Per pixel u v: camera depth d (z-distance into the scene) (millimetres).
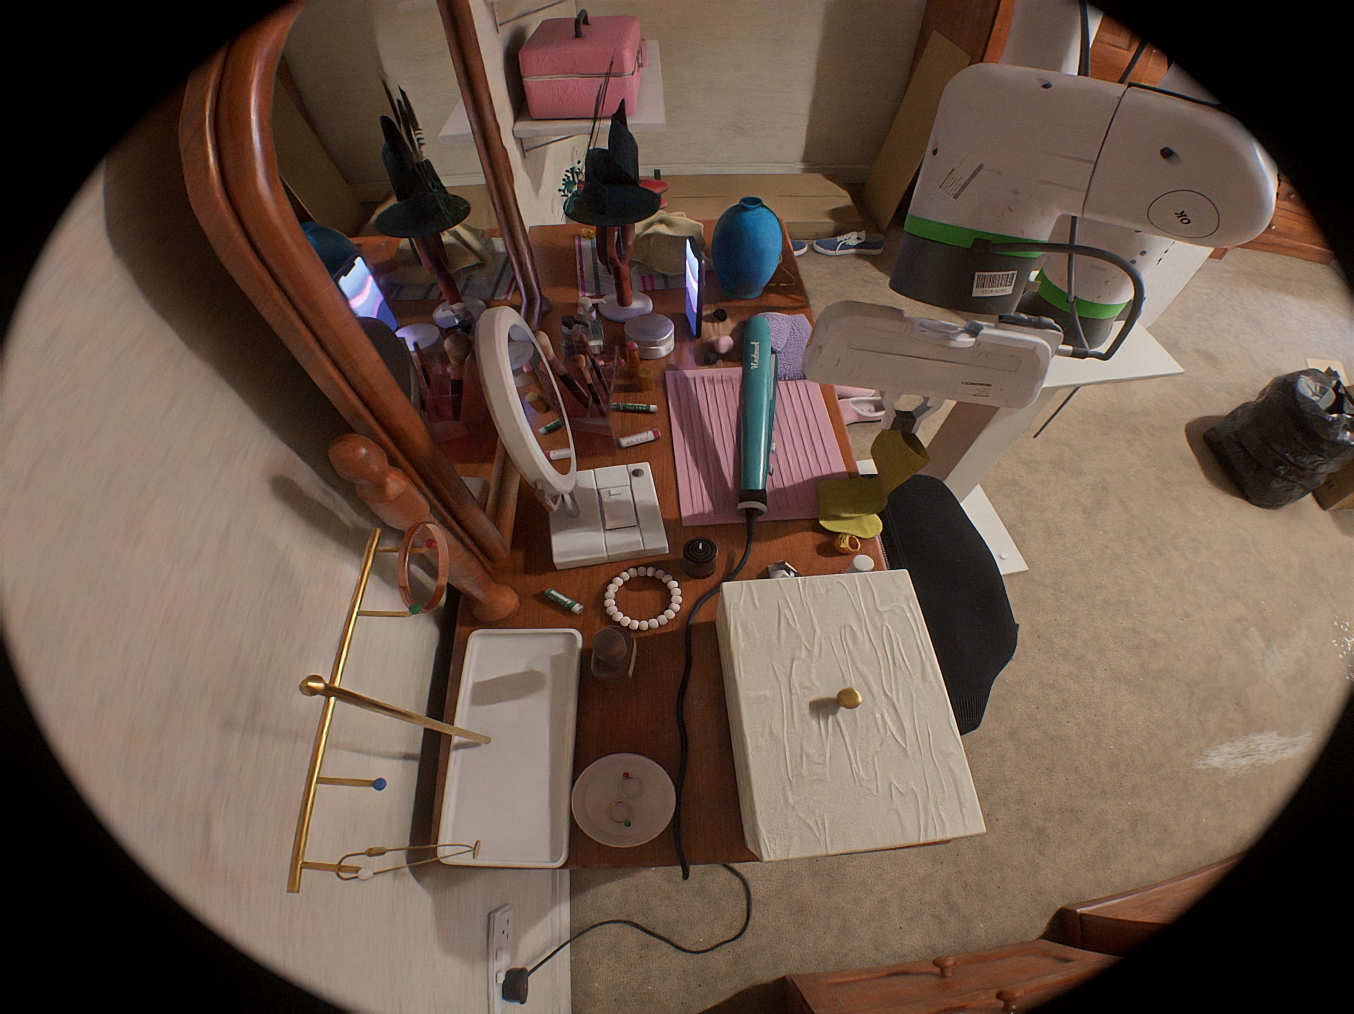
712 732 542
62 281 200
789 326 841
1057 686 1277
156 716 246
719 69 2111
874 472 1612
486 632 583
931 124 1909
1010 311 436
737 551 653
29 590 186
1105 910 920
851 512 669
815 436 745
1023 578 1436
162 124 241
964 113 356
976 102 348
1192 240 334
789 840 389
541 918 884
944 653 871
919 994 747
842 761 420
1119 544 1490
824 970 964
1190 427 1733
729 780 517
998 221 380
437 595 387
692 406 774
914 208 418
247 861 285
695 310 808
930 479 1014
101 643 221
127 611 238
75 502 214
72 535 212
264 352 350
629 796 505
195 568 285
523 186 1091
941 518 962
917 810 399
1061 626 1361
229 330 317
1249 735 1184
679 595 622
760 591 499
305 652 377
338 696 292
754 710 442
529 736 532
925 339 465
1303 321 2098
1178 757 1169
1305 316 2121
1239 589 1406
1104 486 1599
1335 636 1310
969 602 904
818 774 415
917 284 432
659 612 611
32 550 190
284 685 350
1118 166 318
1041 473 1625
